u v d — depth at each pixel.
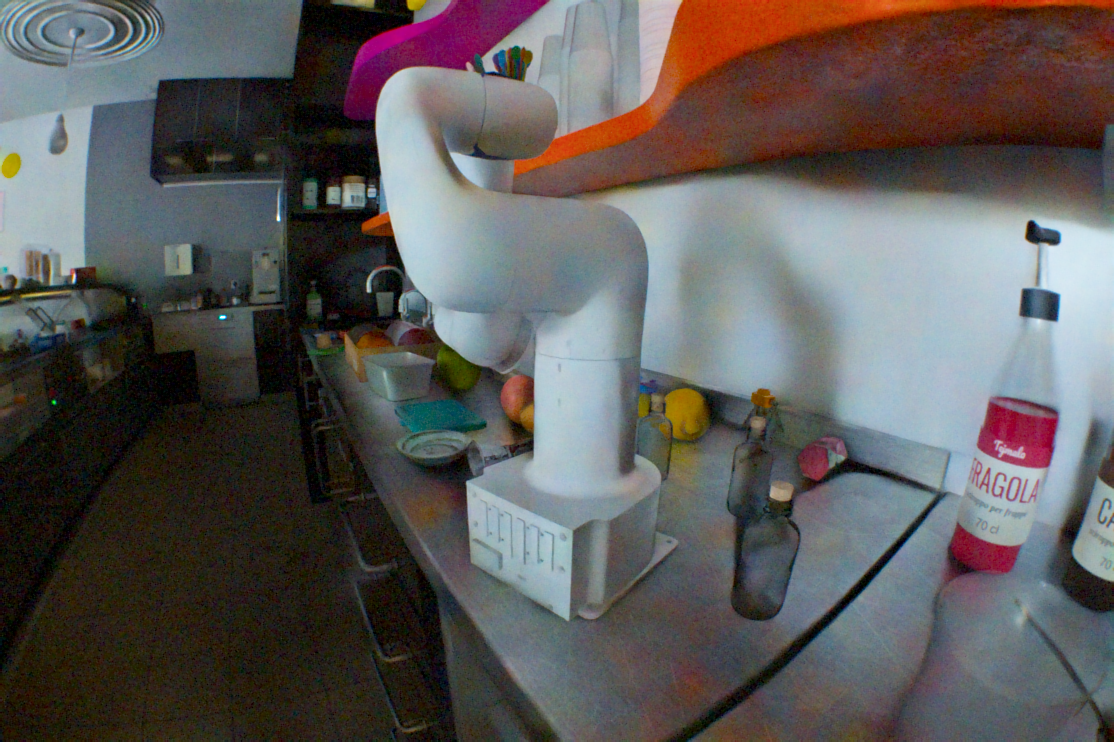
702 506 0.466
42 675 0.801
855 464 0.554
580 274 0.294
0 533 0.950
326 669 1.232
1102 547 0.200
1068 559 0.274
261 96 3.480
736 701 0.236
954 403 0.453
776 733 0.197
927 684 0.203
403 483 0.511
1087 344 0.304
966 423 0.441
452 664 0.462
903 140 0.435
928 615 0.264
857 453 0.553
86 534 1.648
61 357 1.611
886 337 0.525
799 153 0.572
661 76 0.427
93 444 2.043
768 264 0.669
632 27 0.823
